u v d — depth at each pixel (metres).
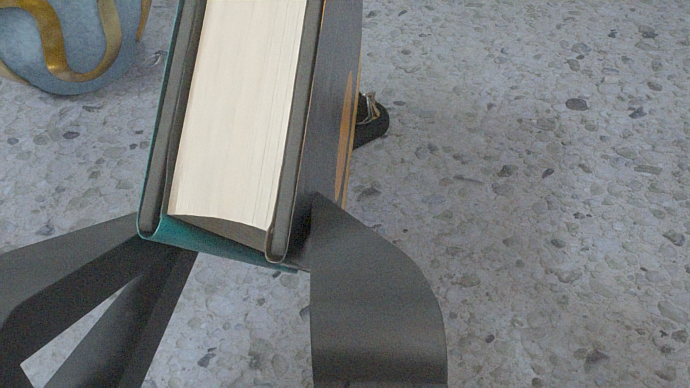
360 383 0.070
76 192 0.438
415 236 0.399
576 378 0.332
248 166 0.101
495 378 0.334
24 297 0.077
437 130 0.463
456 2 0.575
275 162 0.101
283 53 0.105
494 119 0.468
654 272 0.374
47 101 0.506
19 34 0.400
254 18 0.107
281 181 0.097
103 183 0.443
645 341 0.344
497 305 0.363
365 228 0.107
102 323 0.114
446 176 0.432
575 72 0.501
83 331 0.364
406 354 0.069
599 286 0.369
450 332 0.353
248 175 0.100
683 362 0.335
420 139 0.458
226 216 0.099
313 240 0.101
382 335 0.070
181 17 0.104
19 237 0.413
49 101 0.506
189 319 0.366
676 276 0.371
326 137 0.146
